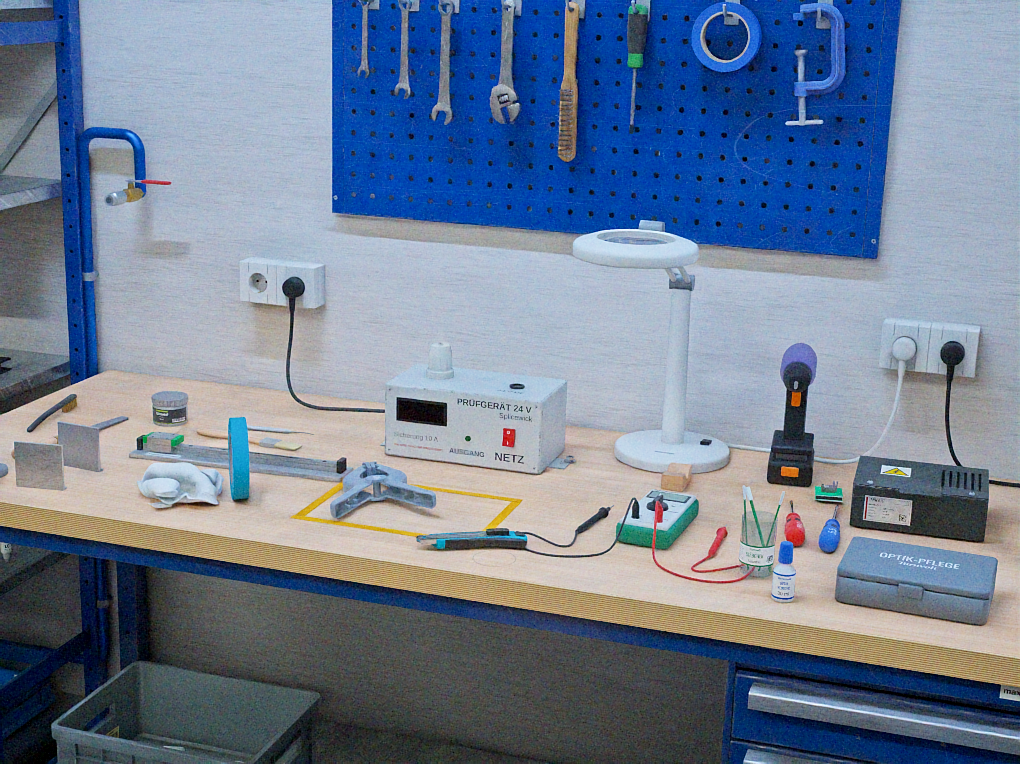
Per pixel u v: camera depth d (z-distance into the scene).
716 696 2.939
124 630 3.242
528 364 2.894
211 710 3.014
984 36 2.510
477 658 3.080
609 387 2.856
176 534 2.320
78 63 3.009
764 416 2.778
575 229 2.782
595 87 2.708
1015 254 2.577
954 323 2.635
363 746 3.091
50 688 3.335
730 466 2.685
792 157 2.632
